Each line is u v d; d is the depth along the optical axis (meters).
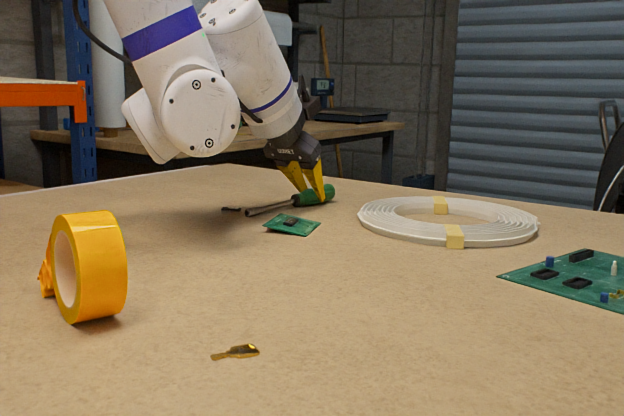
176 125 0.790
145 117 0.927
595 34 2.963
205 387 0.494
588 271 0.818
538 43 3.105
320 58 3.541
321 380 0.510
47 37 2.096
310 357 0.550
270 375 0.516
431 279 0.769
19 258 0.807
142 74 0.804
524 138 3.186
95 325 0.607
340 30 3.680
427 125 3.433
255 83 0.974
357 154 3.765
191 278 0.746
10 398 0.476
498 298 0.712
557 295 0.730
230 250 0.865
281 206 1.117
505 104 3.214
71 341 0.571
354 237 0.953
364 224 1.017
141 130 0.925
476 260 0.855
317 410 0.465
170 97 0.784
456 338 0.600
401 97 3.566
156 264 0.795
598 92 2.987
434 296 0.711
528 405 0.485
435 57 3.430
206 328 0.604
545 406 0.485
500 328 0.628
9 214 1.033
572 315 0.671
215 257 0.831
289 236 0.947
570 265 0.841
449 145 3.382
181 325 0.610
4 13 2.030
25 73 2.105
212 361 0.537
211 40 0.936
